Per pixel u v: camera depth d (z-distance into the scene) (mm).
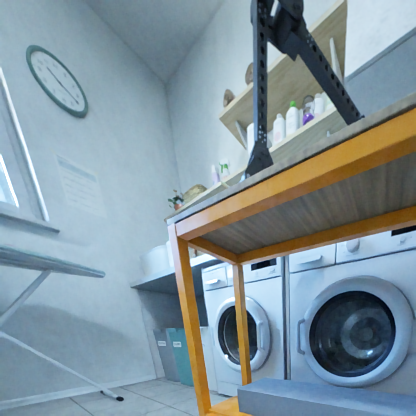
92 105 1308
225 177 1386
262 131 540
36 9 1085
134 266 1623
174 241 576
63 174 1241
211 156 1569
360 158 320
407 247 597
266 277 900
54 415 1066
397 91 828
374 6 690
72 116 1242
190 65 1467
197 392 723
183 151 1712
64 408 1165
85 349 1437
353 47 746
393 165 375
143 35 1366
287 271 856
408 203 489
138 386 1624
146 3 1234
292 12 493
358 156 320
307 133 977
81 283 1374
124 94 1433
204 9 1260
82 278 1375
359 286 662
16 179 1155
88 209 1355
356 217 546
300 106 1136
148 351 1798
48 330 1275
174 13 1274
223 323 1126
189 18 1295
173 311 1924
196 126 1575
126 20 1299
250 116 1185
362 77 780
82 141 1291
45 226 1179
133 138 1509
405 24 663
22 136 1103
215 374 1345
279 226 587
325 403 538
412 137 286
